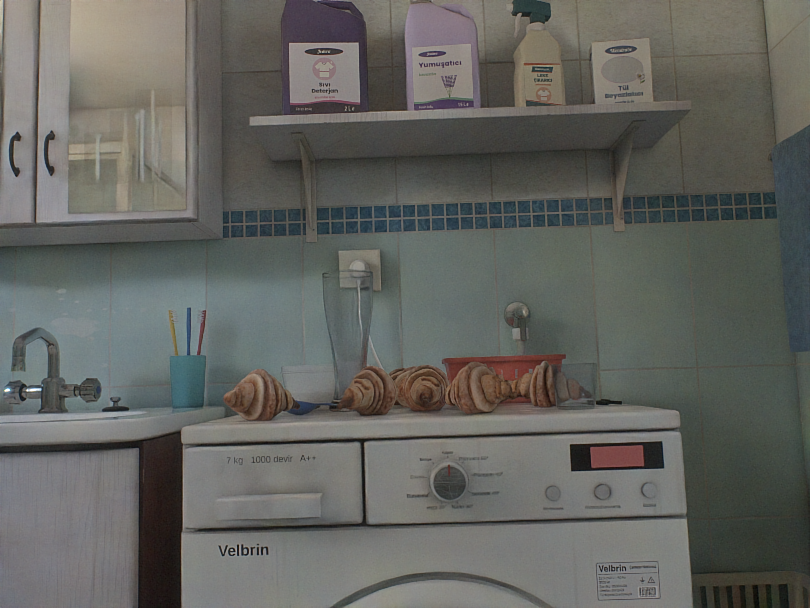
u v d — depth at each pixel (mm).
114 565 993
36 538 999
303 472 870
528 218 1525
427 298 1510
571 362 1492
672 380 1486
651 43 1562
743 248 1513
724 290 1504
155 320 1512
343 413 1076
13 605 990
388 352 1499
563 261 1514
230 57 1570
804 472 1463
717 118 1543
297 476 870
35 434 994
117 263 1526
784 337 1492
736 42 1560
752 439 1471
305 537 866
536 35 1409
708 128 1541
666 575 856
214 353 1503
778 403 1478
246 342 1505
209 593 860
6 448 1038
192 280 1520
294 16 1401
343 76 1391
